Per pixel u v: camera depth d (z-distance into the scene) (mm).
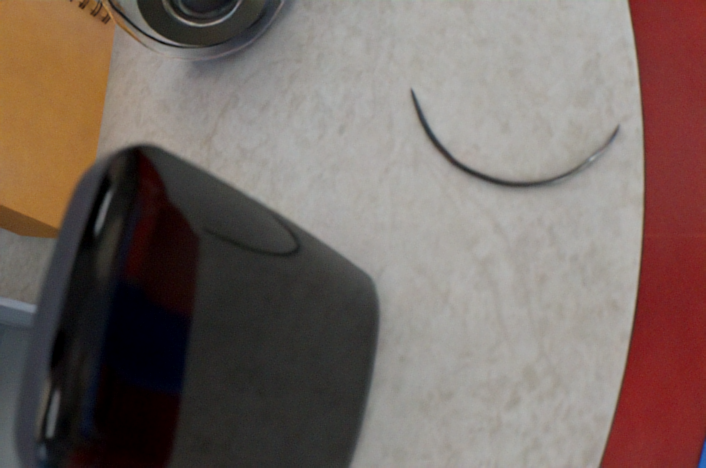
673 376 361
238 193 124
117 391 98
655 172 504
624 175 93
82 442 94
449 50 164
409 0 185
